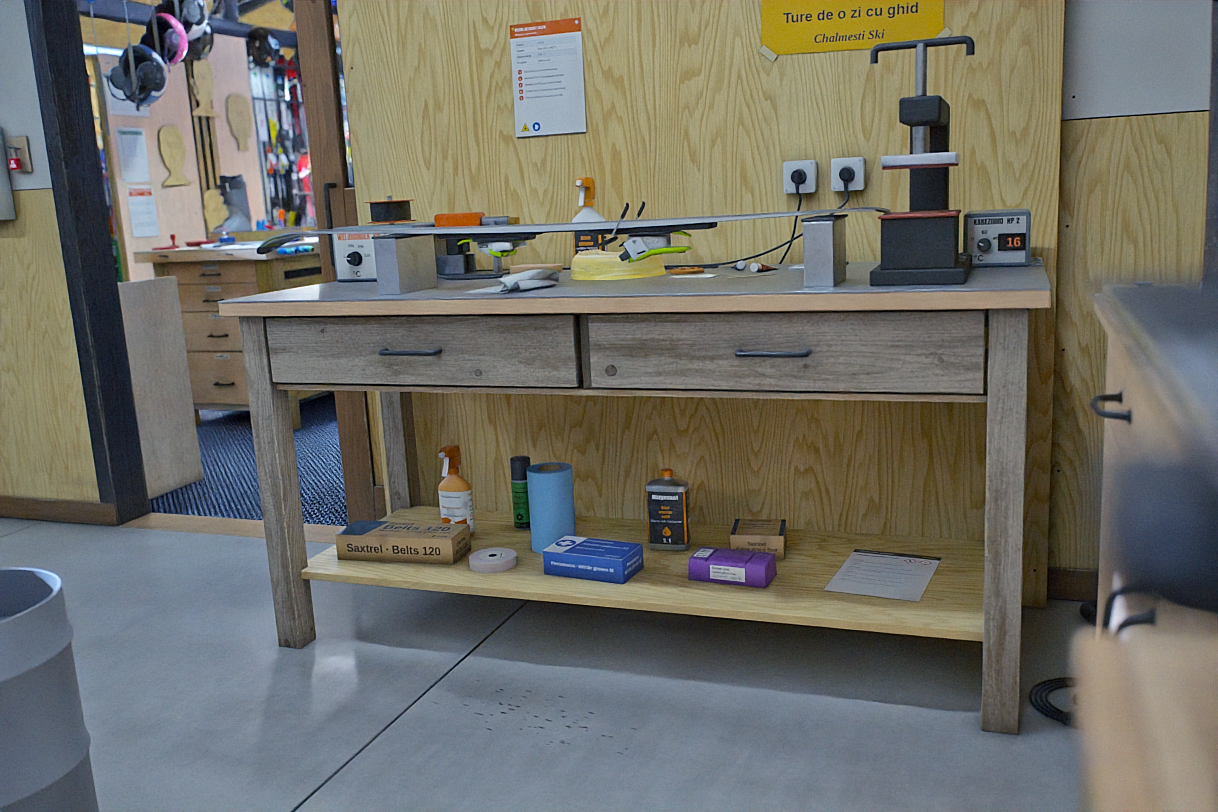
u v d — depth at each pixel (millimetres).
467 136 3054
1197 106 2488
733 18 2731
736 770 2079
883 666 2484
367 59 3113
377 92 3124
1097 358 2673
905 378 2085
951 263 2072
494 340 2380
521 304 2309
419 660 2651
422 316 2432
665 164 2871
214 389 5518
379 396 3337
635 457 3077
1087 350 2677
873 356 2098
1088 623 2656
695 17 2764
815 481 2906
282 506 2680
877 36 2619
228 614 3019
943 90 2595
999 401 2031
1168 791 377
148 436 4266
